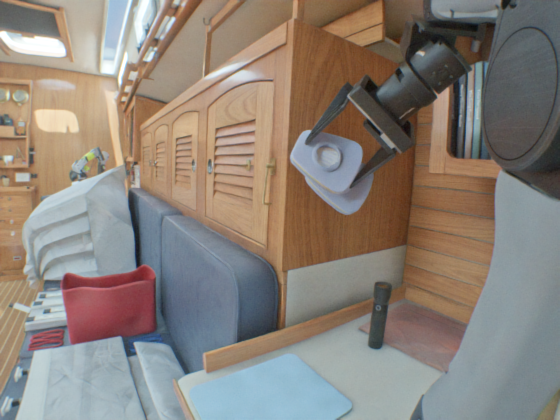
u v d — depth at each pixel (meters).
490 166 0.414
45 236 1.274
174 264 0.844
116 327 0.907
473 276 0.633
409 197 0.762
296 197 0.539
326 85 0.546
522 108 0.096
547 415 0.271
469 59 0.543
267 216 0.579
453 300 0.677
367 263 0.691
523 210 0.111
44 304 0.988
